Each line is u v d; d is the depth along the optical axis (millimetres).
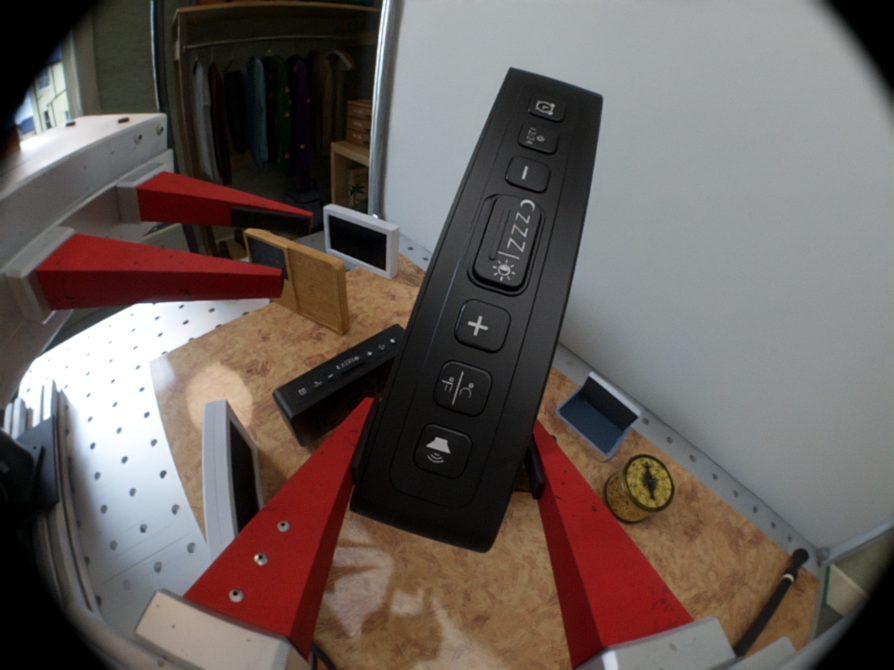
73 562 147
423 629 236
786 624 206
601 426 441
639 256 401
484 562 295
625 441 430
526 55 371
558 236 101
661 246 373
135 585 178
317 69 1173
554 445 95
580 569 54
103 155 72
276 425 367
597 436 428
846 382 234
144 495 252
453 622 245
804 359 275
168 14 678
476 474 86
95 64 567
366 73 1419
